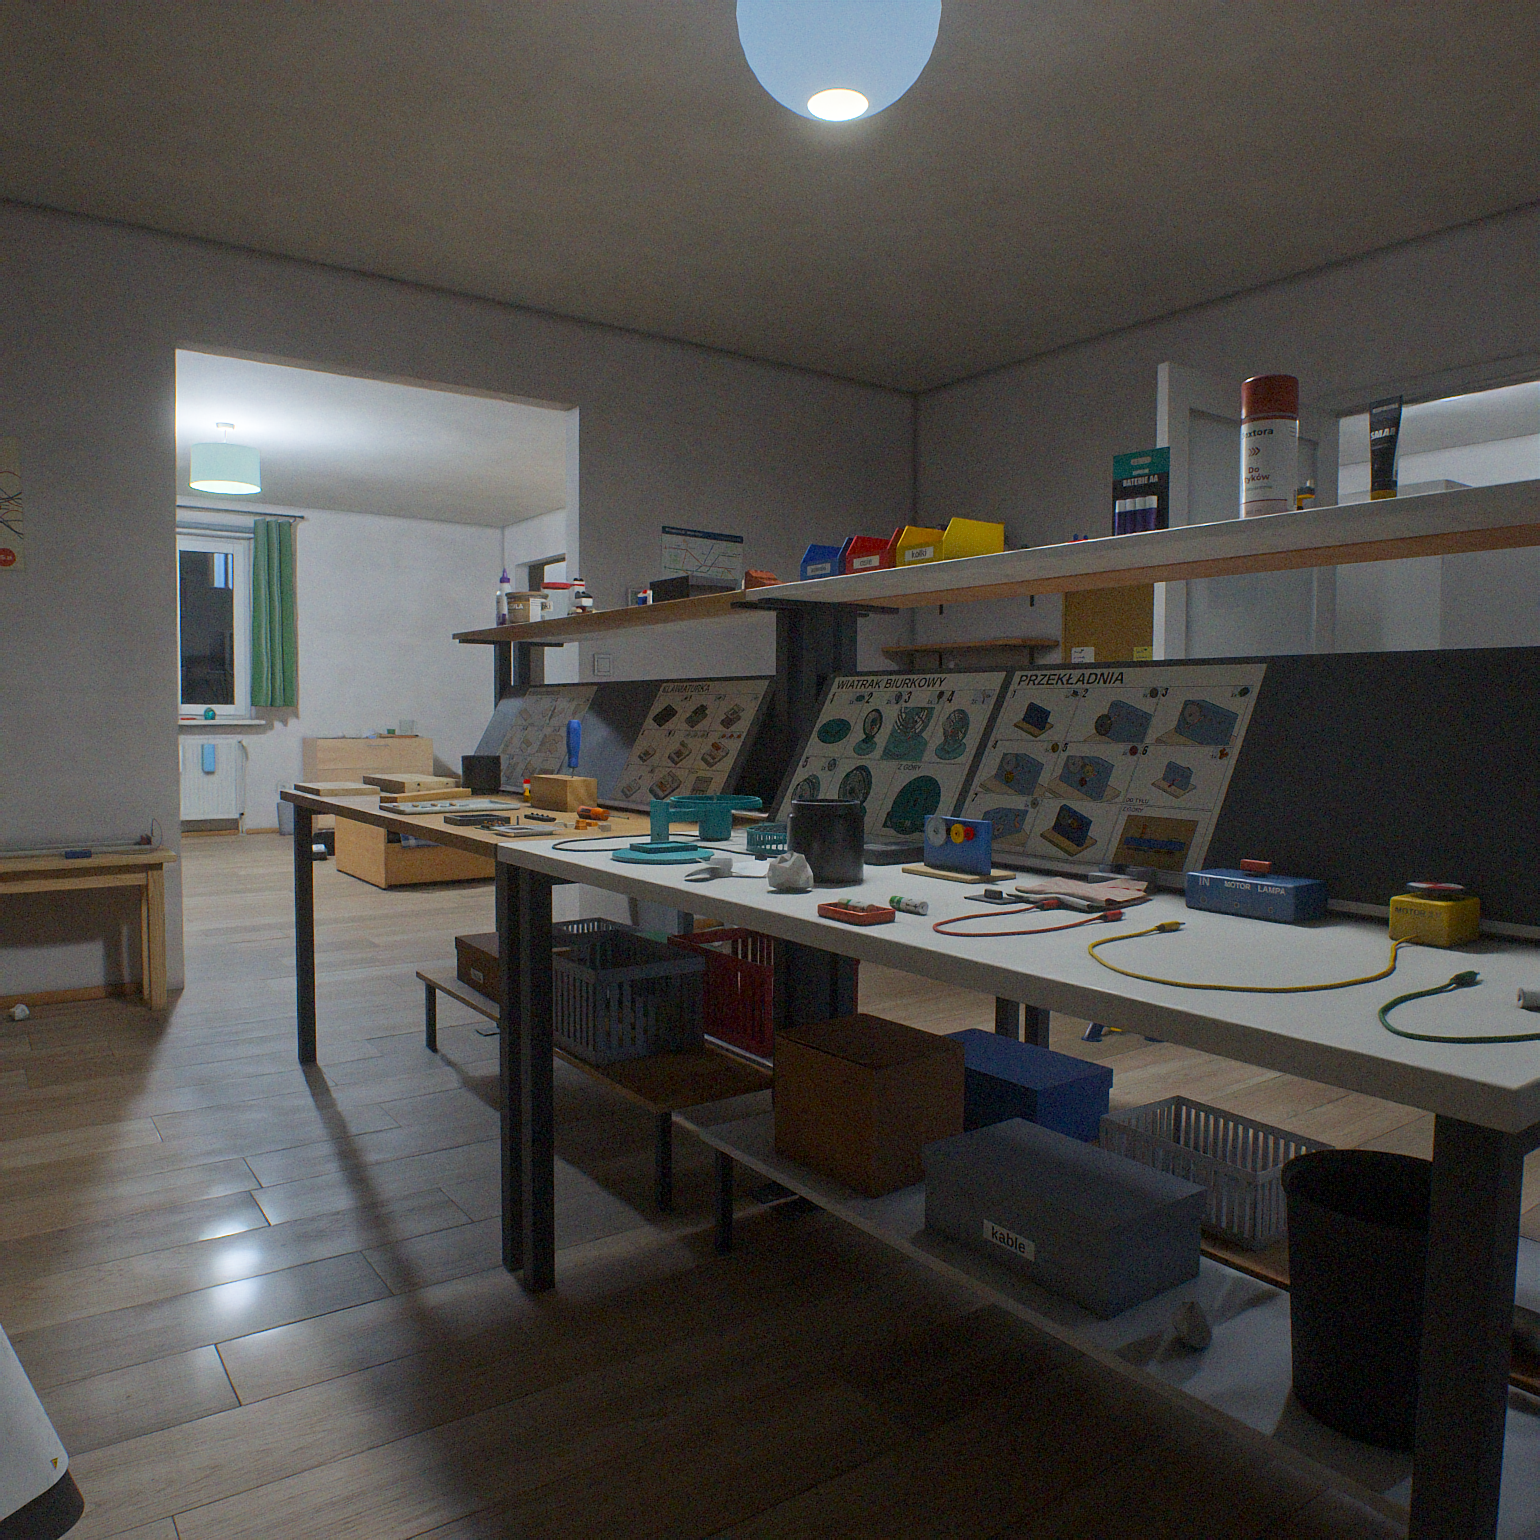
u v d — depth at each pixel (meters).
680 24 2.629
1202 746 1.453
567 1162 2.437
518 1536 1.309
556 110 3.018
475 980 3.039
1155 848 1.435
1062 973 0.951
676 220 3.712
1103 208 3.586
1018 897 1.316
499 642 3.379
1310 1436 1.154
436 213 3.654
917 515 5.756
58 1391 1.568
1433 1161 0.720
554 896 5.117
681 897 1.403
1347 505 1.212
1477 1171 0.698
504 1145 1.955
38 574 3.615
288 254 3.977
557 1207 2.213
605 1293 1.882
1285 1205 1.604
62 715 3.673
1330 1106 2.798
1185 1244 1.477
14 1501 1.160
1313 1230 1.167
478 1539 1.303
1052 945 1.067
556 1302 1.851
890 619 5.710
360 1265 1.964
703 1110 2.768
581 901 4.792
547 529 9.248
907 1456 1.463
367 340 4.182
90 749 3.724
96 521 3.704
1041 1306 1.423
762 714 2.267
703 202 3.577
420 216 3.676
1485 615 4.472
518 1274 1.943
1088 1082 1.966
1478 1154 0.698
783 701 2.244
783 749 2.247
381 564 9.370
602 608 4.789
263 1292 1.863
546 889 1.859
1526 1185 2.307
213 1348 1.691
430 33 2.659
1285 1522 1.331
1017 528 5.224
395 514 9.323
